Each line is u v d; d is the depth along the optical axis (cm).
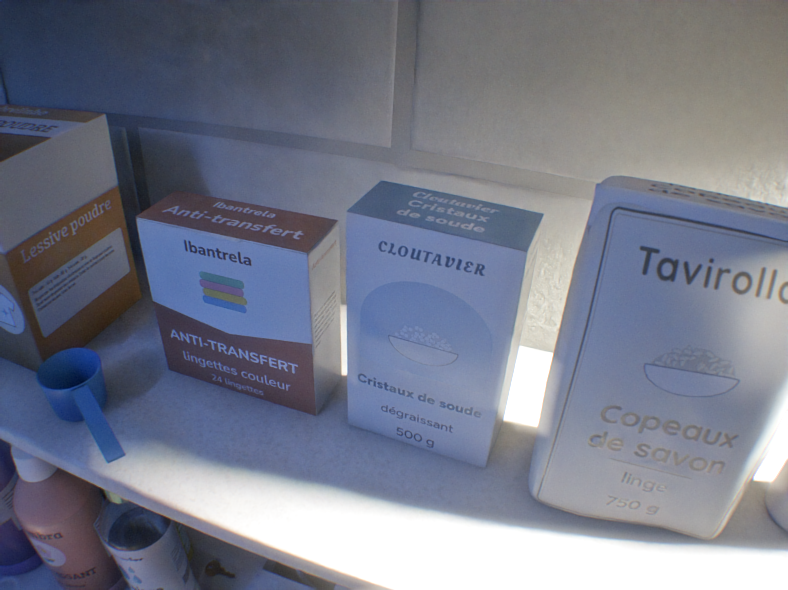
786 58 31.3
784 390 25.7
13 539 67.4
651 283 26.0
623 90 36.0
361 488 36.1
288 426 40.2
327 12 39.8
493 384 33.8
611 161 38.7
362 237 32.1
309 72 42.7
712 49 32.8
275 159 47.7
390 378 36.6
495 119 40.0
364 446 39.0
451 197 33.6
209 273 37.4
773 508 33.6
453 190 44.0
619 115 36.9
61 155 39.5
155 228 37.0
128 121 50.8
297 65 42.7
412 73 40.4
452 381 34.8
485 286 30.6
